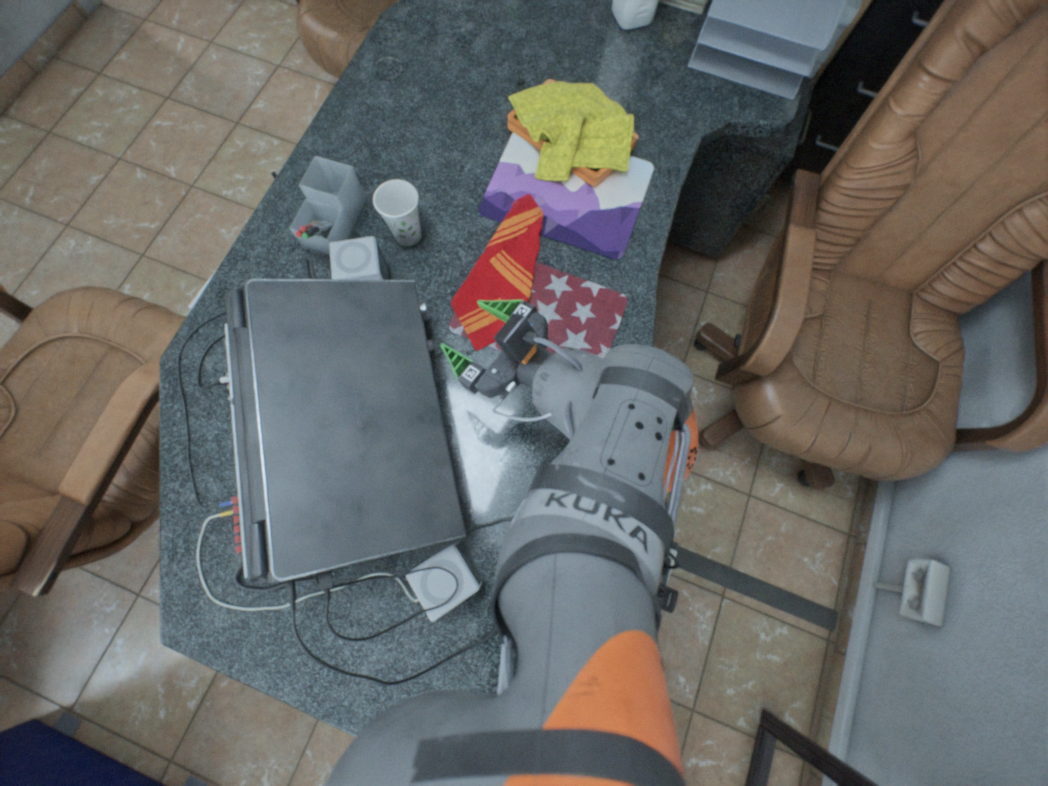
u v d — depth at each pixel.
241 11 2.077
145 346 1.159
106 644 1.386
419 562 0.774
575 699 0.248
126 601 1.418
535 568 0.335
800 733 1.229
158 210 1.793
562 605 0.300
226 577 0.763
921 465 1.116
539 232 0.938
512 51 1.080
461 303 0.896
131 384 0.937
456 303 0.895
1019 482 1.080
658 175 0.993
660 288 1.737
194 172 1.842
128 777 1.266
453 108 1.032
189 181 1.831
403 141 1.006
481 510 0.799
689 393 0.487
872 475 1.179
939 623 1.126
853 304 1.229
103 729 1.327
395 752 0.258
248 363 0.624
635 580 0.336
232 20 2.062
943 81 0.861
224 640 0.738
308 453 0.614
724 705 1.369
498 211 0.958
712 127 1.030
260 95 1.952
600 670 0.261
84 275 1.713
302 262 0.922
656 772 0.227
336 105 1.029
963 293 1.172
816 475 1.457
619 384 0.457
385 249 0.933
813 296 1.224
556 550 0.334
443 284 0.914
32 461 1.084
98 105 1.924
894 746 1.128
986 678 0.990
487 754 0.235
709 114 1.039
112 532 1.054
